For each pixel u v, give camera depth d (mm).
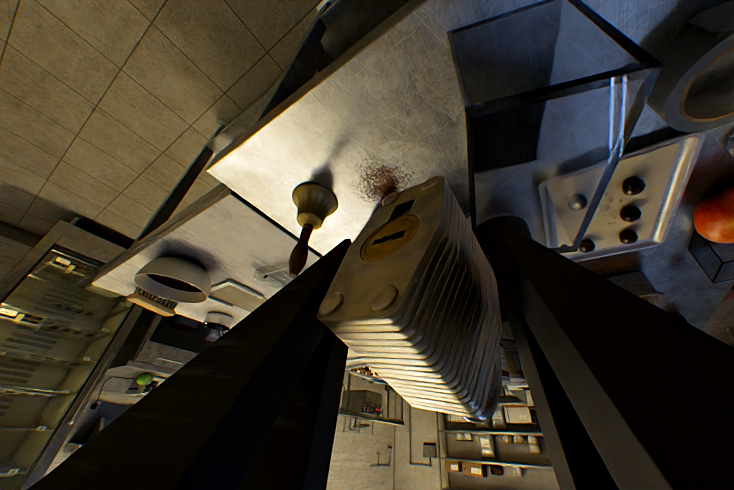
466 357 51
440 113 355
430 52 301
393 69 316
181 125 1381
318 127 380
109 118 1372
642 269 614
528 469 4217
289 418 54
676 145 368
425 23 281
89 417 2239
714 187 424
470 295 55
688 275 623
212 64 1144
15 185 1803
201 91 1237
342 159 421
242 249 641
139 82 1221
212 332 2704
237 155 426
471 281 56
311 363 58
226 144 1224
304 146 406
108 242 2092
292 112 365
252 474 51
